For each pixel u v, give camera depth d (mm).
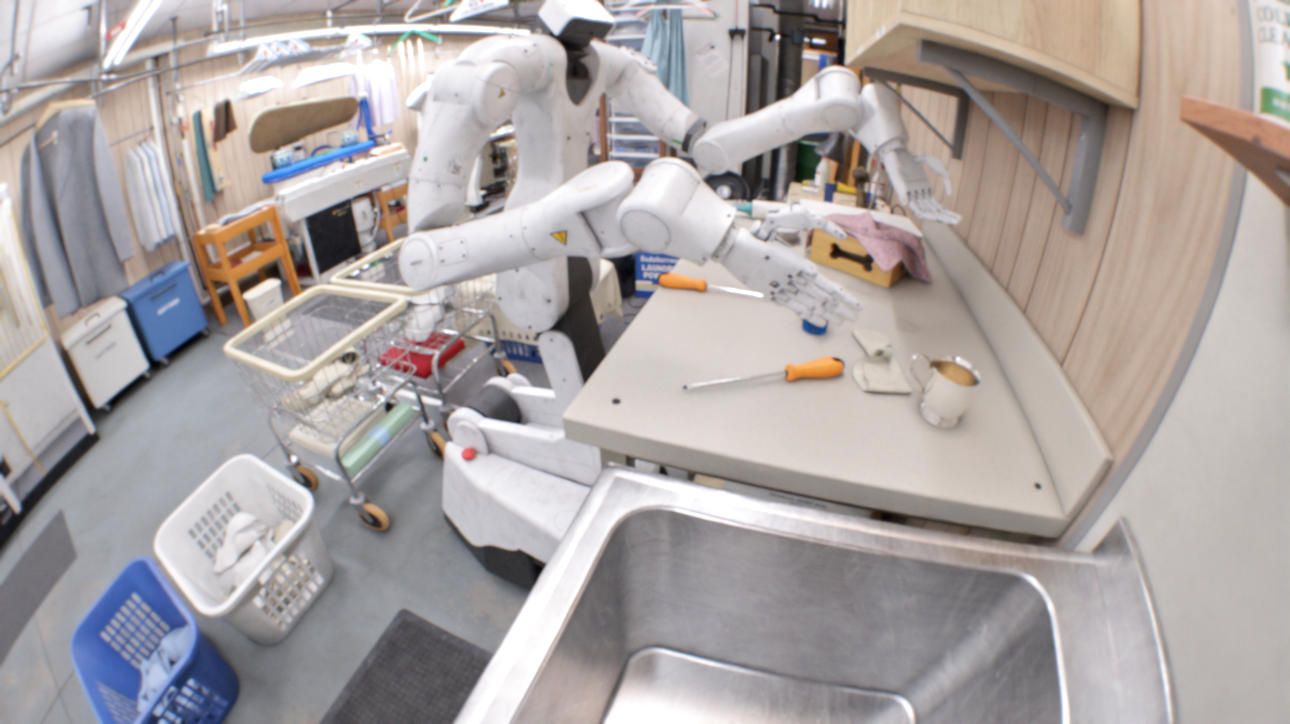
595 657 441
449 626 1186
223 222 2346
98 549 1098
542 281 892
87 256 854
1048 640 284
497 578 1335
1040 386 530
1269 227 102
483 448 1229
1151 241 296
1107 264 393
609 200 521
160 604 912
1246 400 146
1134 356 332
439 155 588
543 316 937
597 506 448
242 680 905
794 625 485
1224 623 112
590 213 537
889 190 1899
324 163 3128
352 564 1328
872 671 492
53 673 533
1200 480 197
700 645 572
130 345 1994
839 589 431
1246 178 121
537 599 362
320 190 2981
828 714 501
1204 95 147
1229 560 132
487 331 2197
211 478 1182
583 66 771
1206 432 199
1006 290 722
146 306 2080
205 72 2232
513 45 567
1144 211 303
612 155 2850
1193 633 146
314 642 1074
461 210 679
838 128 725
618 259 2781
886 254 890
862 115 685
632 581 501
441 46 4736
